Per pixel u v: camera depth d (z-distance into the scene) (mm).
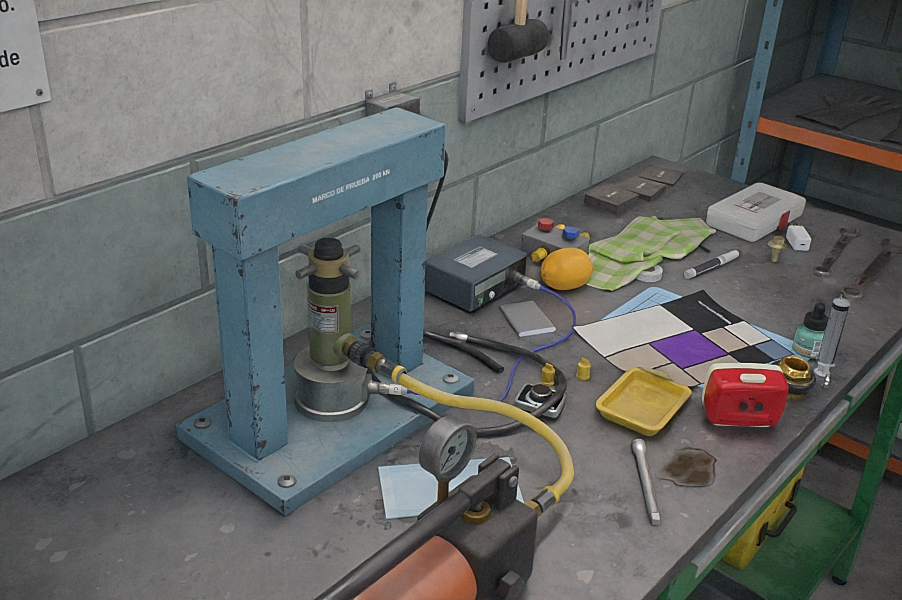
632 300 1703
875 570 2372
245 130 1354
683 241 1901
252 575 1129
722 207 1964
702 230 1933
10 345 1198
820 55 2745
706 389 1402
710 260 1817
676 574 1190
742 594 1981
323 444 1297
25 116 1109
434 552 1026
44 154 1146
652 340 1592
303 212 1141
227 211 1077
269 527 1197
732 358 1555
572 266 1688
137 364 1357
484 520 1056
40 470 1271
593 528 1217
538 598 1116
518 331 1594
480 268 1658
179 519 1203
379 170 1215
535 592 1123
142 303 1326
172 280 1351
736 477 1312
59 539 1168
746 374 1370
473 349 1535
